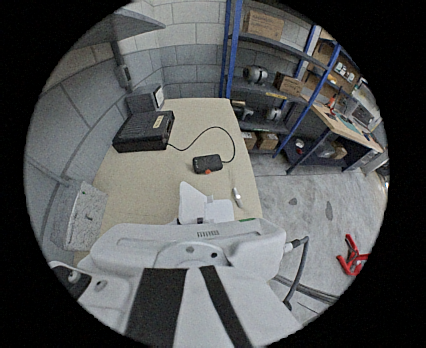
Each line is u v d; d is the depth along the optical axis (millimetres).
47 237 103
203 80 1016
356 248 631
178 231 110
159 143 354
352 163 1200
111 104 369
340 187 1271
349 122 824
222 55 763
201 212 207
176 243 70
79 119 227
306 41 472
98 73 245
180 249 68
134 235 92
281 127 1128
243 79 884
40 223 94
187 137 421
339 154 1265
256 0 278
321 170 1454
